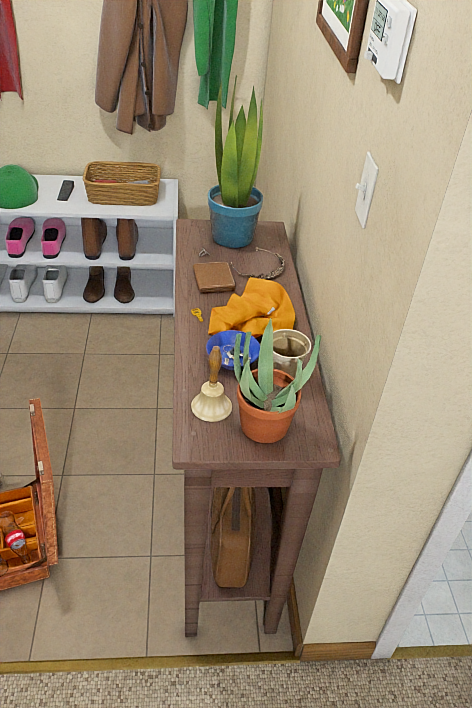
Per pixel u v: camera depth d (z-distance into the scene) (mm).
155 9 2116
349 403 1196
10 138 2514
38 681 1582
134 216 2405
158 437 2217
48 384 2378
